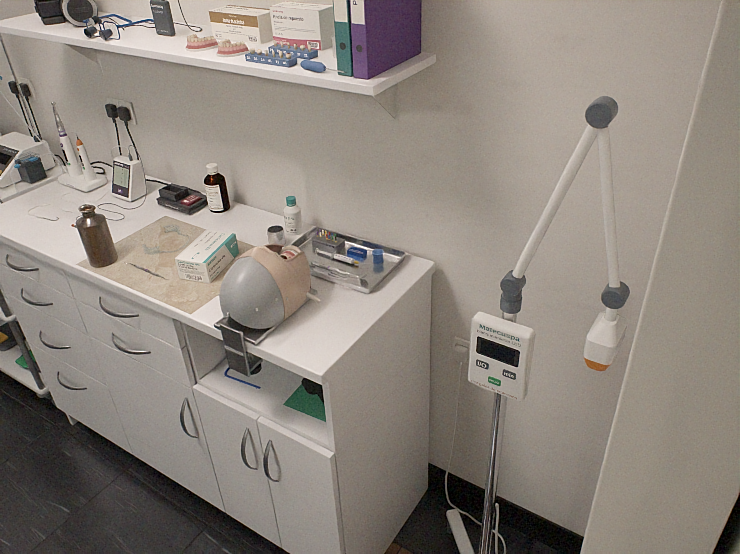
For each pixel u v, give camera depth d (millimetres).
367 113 1450
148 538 1931
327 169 1607
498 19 1176
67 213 1837
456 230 1473
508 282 1092
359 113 1462
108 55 1873
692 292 231
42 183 2077
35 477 2145
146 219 1784
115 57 1859
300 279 1350
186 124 1830
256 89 1607
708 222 216
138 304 1522
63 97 2117
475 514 1948
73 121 2156
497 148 1309
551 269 1381
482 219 1417
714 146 203
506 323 1126
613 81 1117
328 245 1587
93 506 2036
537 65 1178
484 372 1194
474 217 1427
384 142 1463
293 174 1685
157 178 2047
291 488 1553
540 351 1513
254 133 1691
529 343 1104
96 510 2023
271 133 1655
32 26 1666
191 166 1915
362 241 1600
